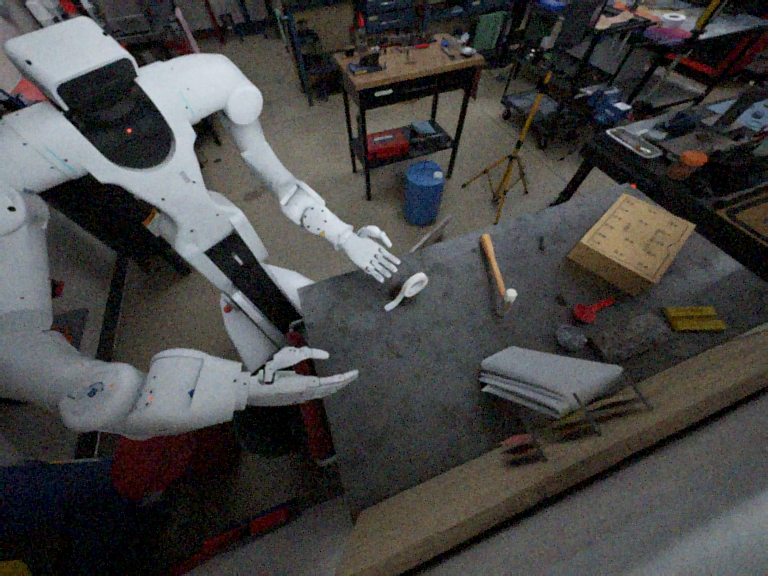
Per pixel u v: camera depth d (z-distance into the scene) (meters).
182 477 0.984
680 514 0.114
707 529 0.103
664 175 0.970
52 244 1.476
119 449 0.982
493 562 0.207
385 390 0.595
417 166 1.857
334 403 0.585
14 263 0.423
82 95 0.393
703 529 0.104
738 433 0.241
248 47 4.257
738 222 0.834
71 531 0.841
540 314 0.676
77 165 0.440
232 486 1.247
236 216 0.740
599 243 0.706
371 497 0.497
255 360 1.174
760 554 0.098
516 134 2.674
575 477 0.262
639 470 0.252
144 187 0.532
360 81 1.512
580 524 0.207
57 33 0.362
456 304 0.701
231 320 1.283
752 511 0.105
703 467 0.213
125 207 1.462
